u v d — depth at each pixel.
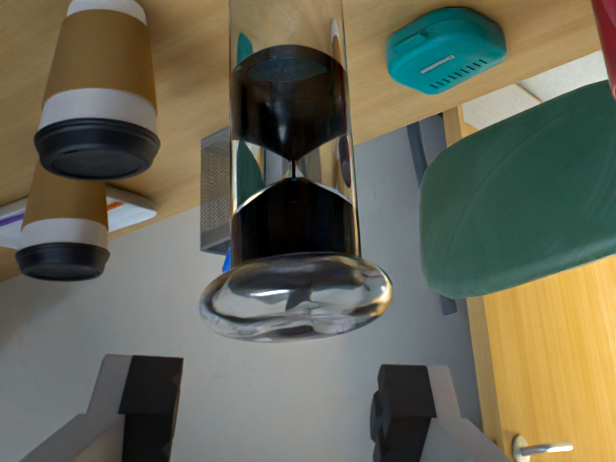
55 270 0.628
